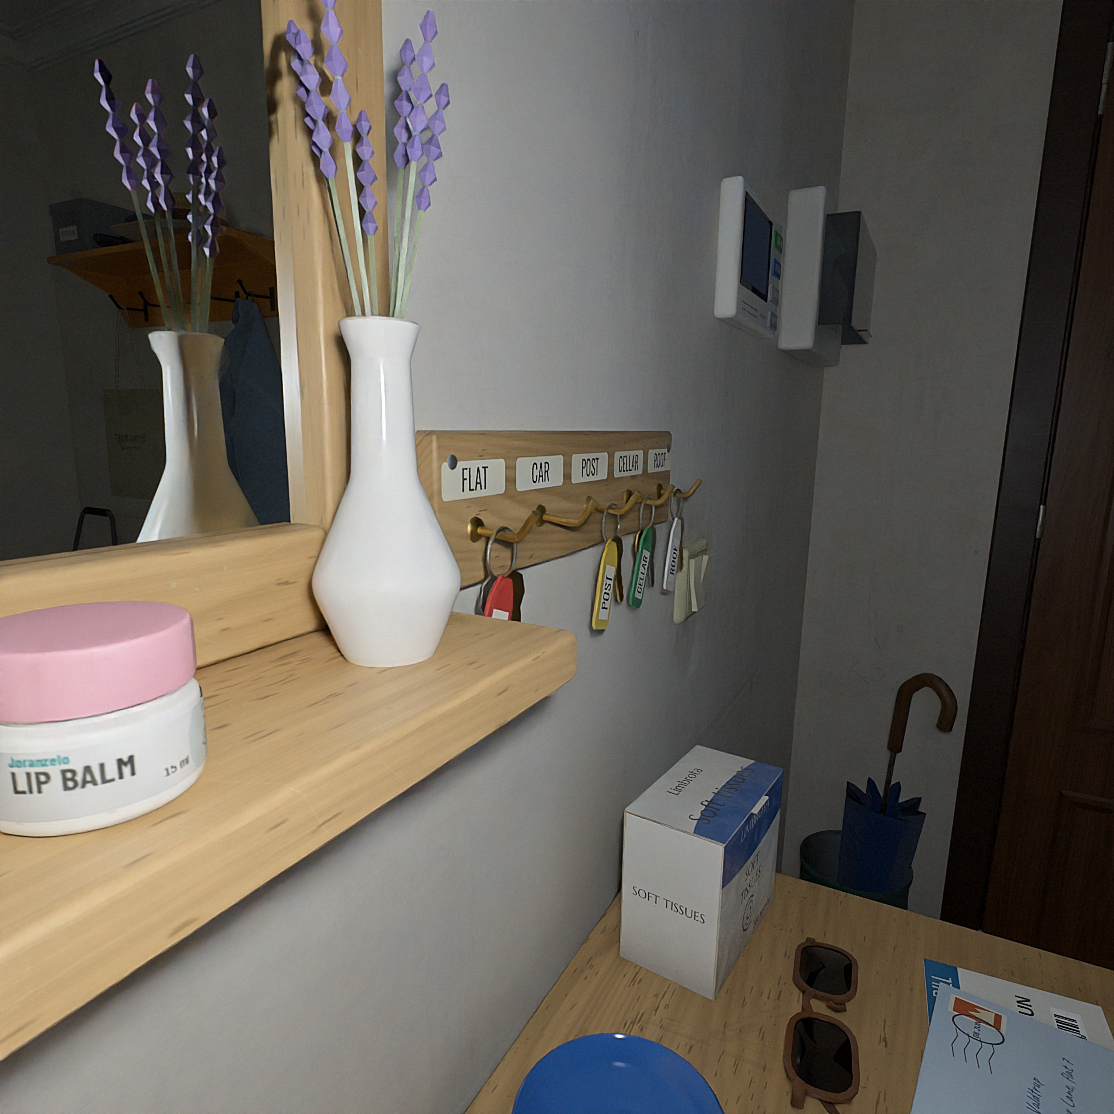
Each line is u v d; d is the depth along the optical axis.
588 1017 0.476
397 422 0.227
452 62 0.337
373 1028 0.361
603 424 0.529
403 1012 0.382
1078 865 1.368
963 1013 0.478
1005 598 1.336
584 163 0.462
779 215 0.955
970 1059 0.443
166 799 0.146
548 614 0.483
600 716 0.583
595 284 0.494
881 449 1.409
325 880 0.319
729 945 0.505
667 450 0.610
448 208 0.346
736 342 0.831
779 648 1.310
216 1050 0.275
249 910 0.282
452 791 0.402
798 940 0.550
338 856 0.325
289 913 0.302
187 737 0.150
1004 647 1.350
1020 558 1.314
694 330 0.692
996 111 1.236
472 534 0.361
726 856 0.473
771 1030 0.467
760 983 0.507
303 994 0.314
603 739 0.594
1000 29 1.215
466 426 0.377
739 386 0.864
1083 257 1.214
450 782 0.399
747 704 1.106
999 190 1.252
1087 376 1.238
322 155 0.214
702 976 0.492
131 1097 0.245
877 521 1.434
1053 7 1.178
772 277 0.854
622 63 0.495
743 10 0.724
